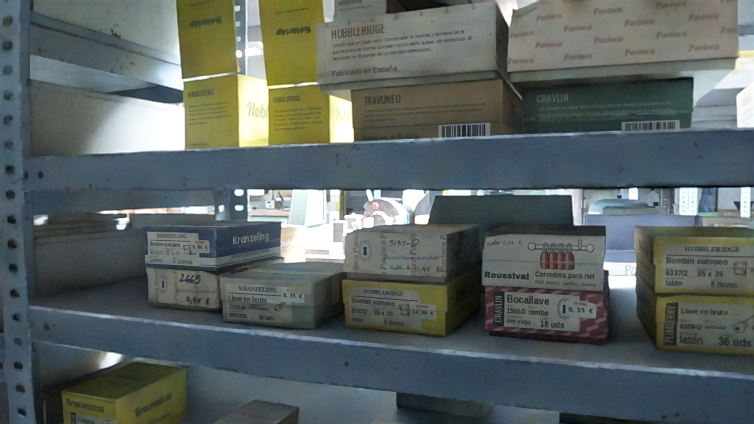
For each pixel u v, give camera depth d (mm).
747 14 1580
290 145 433
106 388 573
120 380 600
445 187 388
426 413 657
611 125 505
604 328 396
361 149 411
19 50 537
